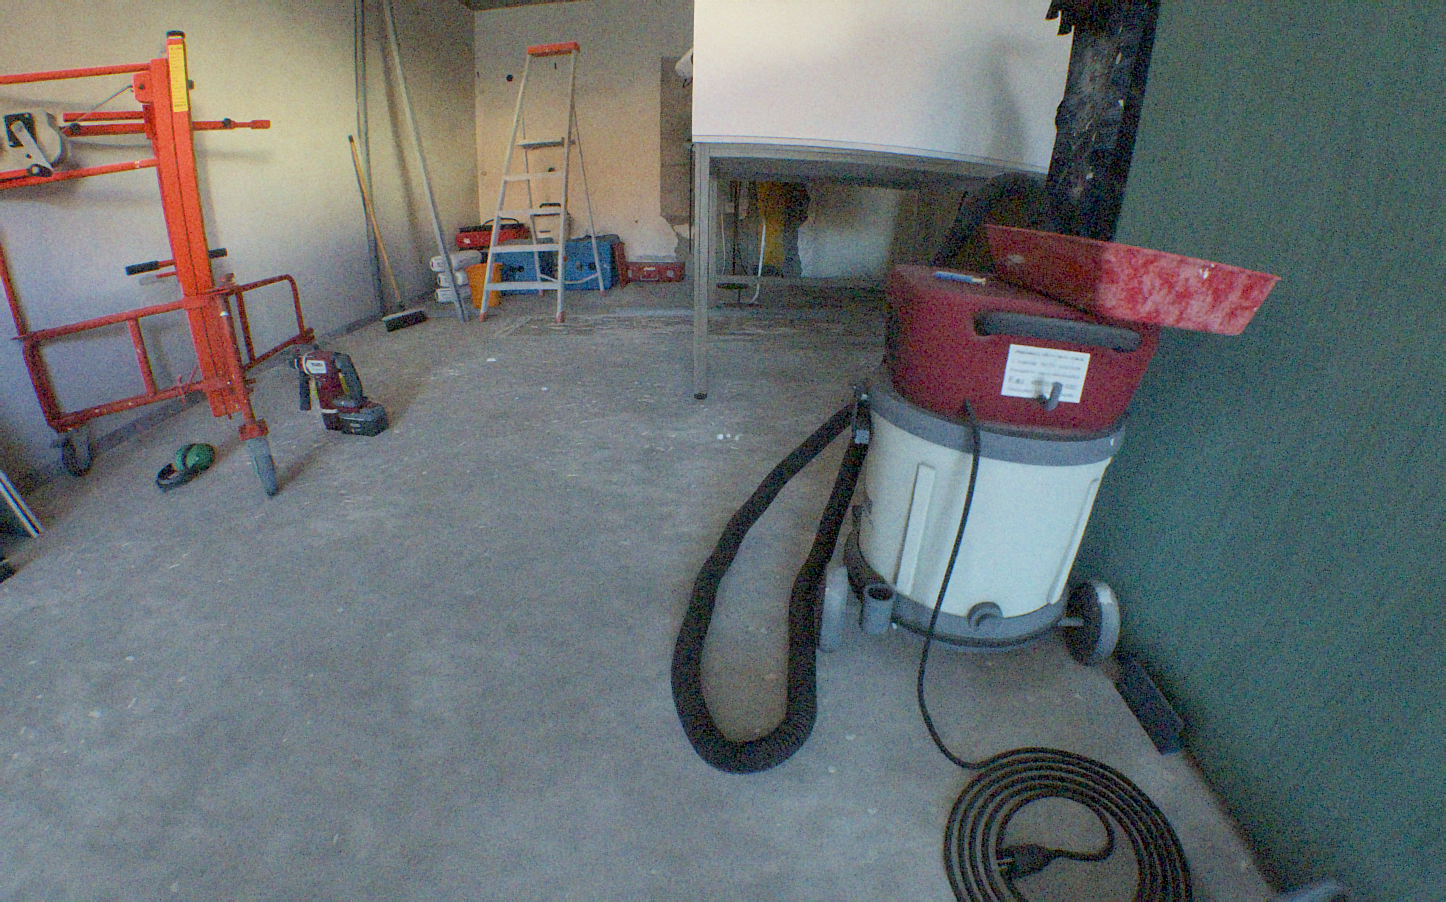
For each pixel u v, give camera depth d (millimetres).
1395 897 275
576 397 1887
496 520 1159
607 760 647
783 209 4529
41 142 893
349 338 2810
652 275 4502
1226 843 468
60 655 623
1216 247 623
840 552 1089
